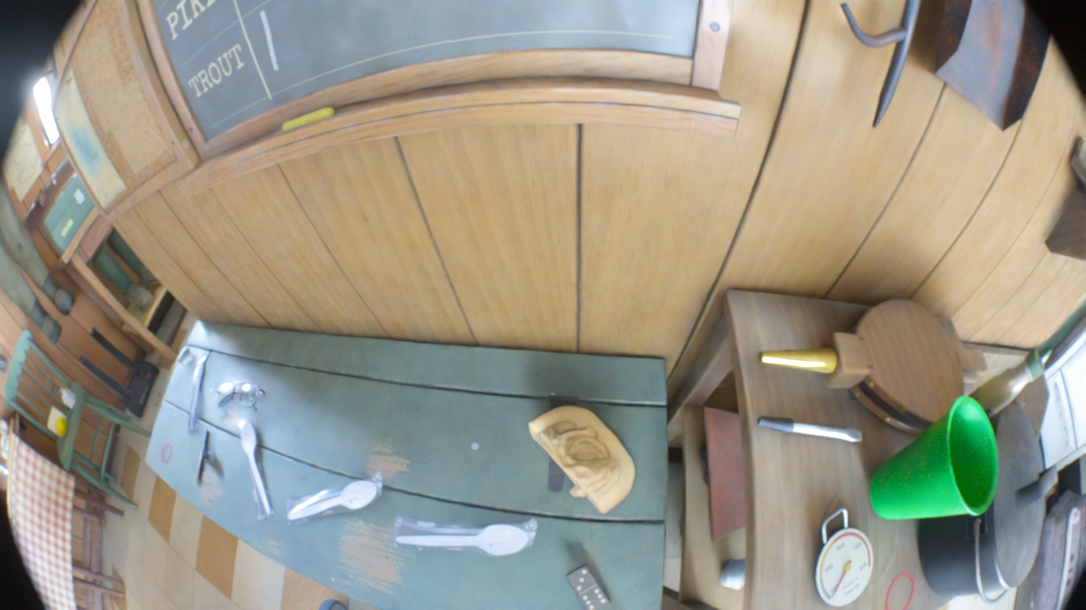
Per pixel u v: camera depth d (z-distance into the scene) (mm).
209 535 650
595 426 371
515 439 401
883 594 147
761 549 193
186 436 392
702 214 260
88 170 145
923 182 170
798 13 114
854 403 243
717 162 219
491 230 302
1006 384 141
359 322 463
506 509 359
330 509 352
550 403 423
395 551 329
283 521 337
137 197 218
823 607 158
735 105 134
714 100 135
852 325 286
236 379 455
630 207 266
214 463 372
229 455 381
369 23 139
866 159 178
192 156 201
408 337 481
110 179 180
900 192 188
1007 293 210
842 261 268
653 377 434
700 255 298
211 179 178
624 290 352
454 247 323
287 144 165
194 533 641
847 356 230
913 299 283
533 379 441
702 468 428
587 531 341
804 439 233
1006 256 172
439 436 405
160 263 369
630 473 344
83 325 594
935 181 163
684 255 301
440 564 323
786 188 222
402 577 313
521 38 155
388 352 471
